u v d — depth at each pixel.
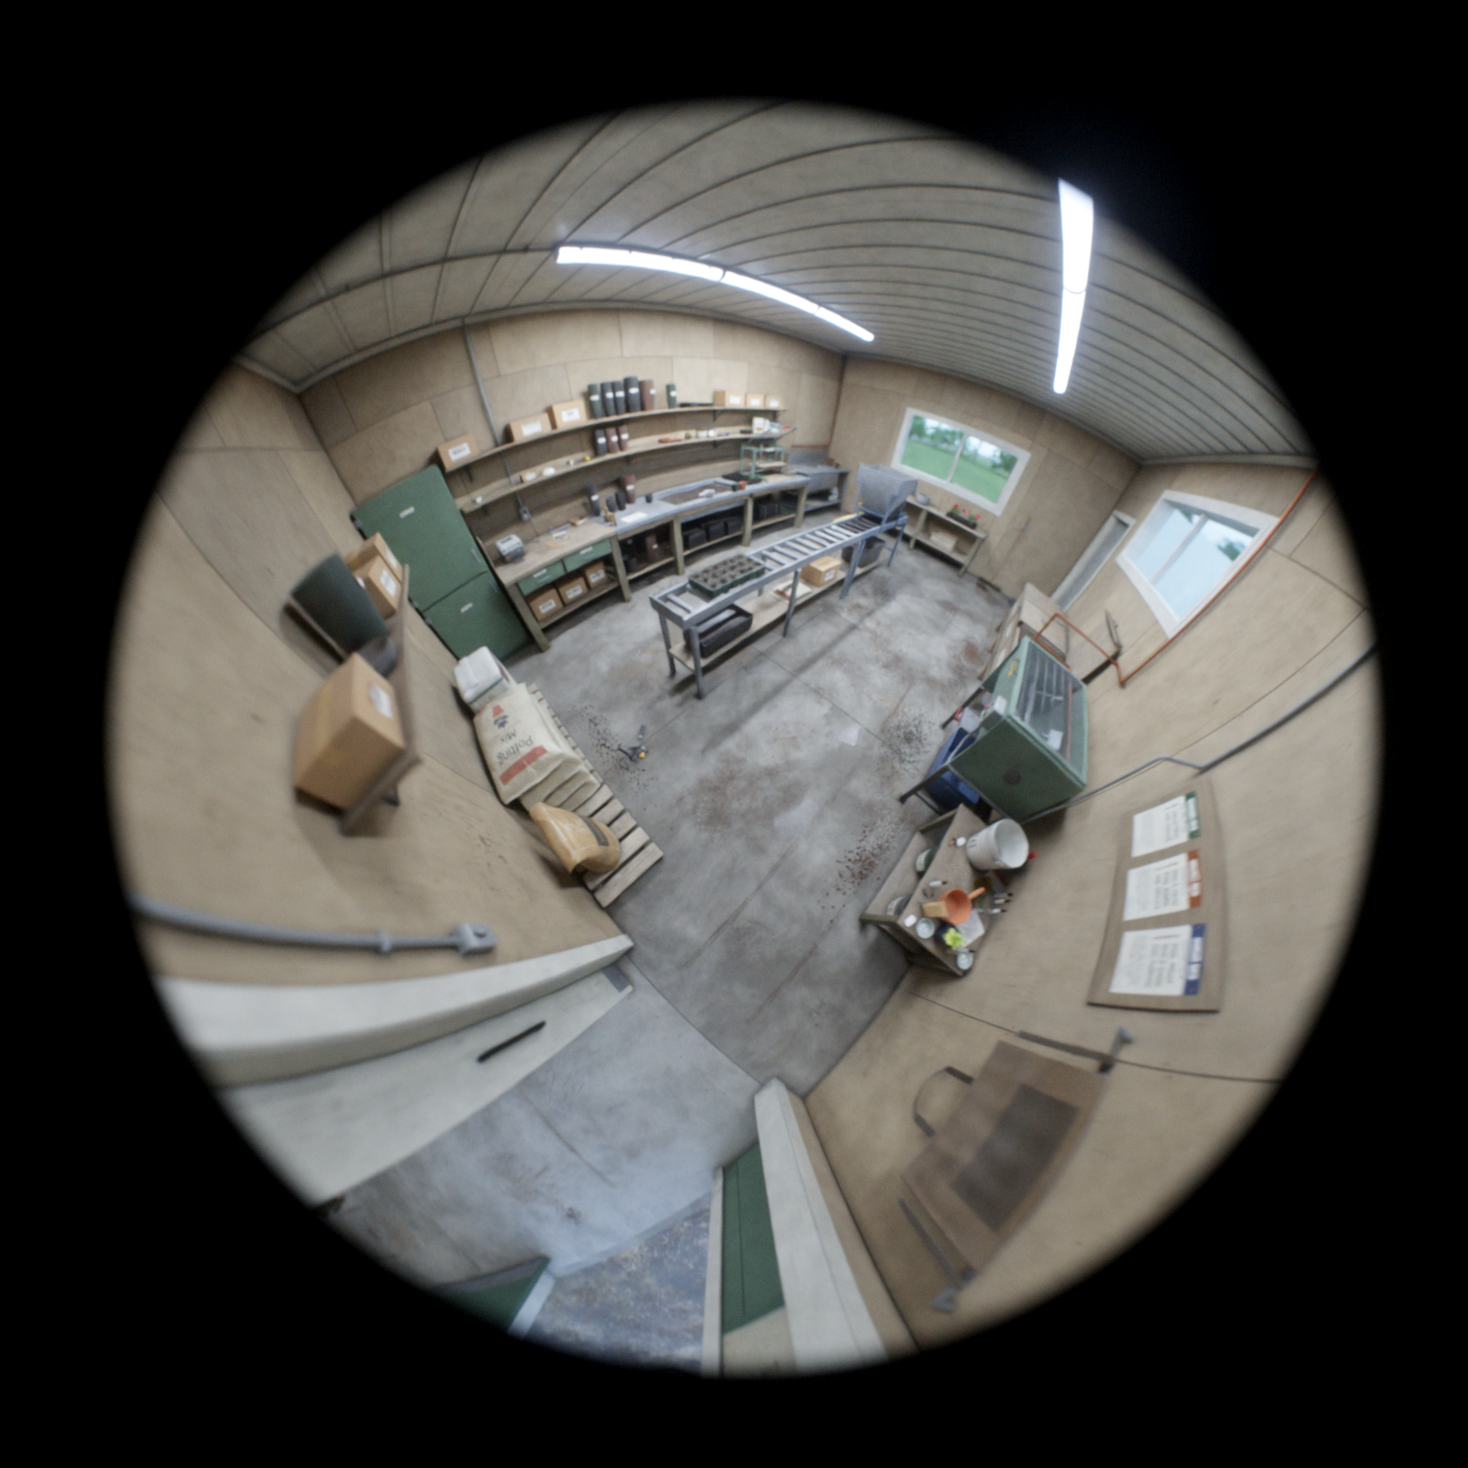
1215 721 0.414
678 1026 1.279
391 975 0.270
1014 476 2.680
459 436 1.251
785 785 2.085
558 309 0.914
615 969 1.393
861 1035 1.254
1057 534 2.742
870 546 3.421
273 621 0.268
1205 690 0.487
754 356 2.254
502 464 1.682
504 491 1.761
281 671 0.288
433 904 0.504
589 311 1.061
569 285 0.682
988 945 1.058
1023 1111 0.297
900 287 0.700
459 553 1.645
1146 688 0.883
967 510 3.559
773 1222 0.298
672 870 1.756
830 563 2.801
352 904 0.283
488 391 1.143
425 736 0.978
